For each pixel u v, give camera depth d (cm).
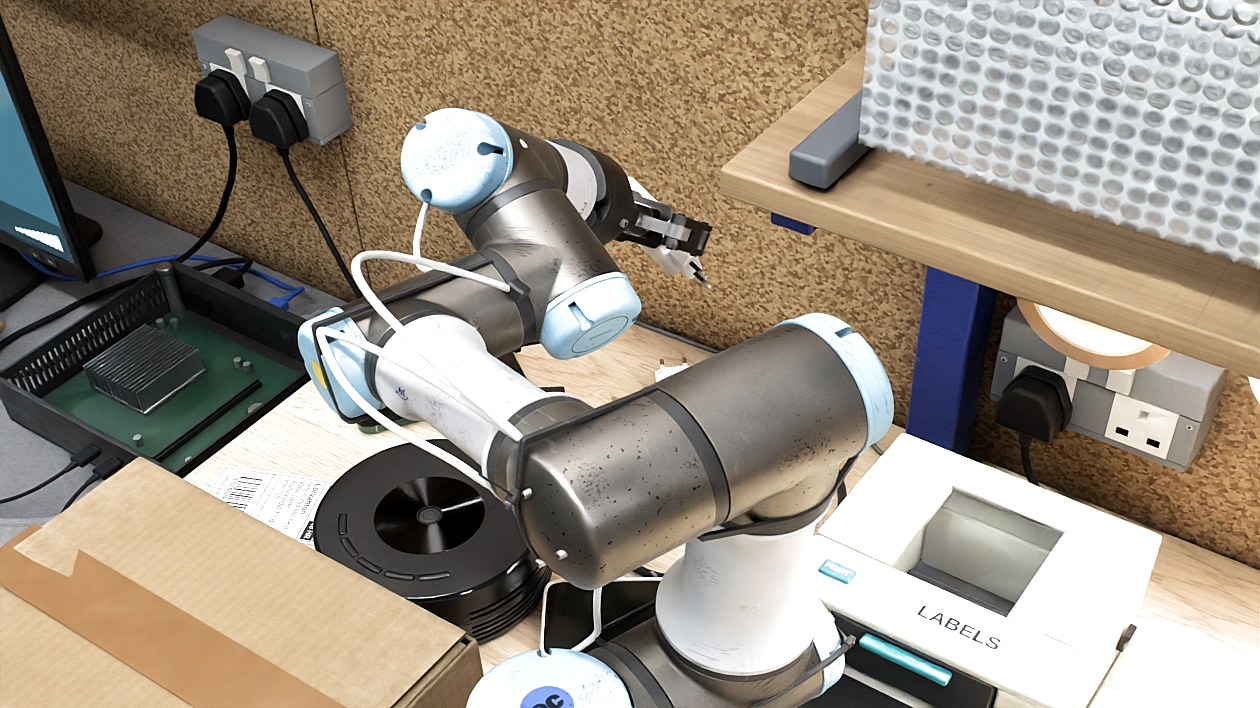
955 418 114.2
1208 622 109.2
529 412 69.6
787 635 82.3
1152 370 102.3
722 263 126.5
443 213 144.7
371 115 141.6
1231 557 114.2
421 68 133.3
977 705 94.3
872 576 98.1
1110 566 98.1
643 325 136.2
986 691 92.9
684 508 65.8
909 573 110.1
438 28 128.7
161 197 174.0
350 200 152.3
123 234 174.7
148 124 165.7
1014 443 119.9
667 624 83.5
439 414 75.2
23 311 164.4
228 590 95.4
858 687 99.7
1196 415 102.4
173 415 148.9
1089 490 118.4
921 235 71.5
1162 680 105.5
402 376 78.3
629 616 88.8
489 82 129.2
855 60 83.9
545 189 87.7
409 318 79.9
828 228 74.5
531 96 127.3
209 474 123.8
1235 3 56.3
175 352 151.1
